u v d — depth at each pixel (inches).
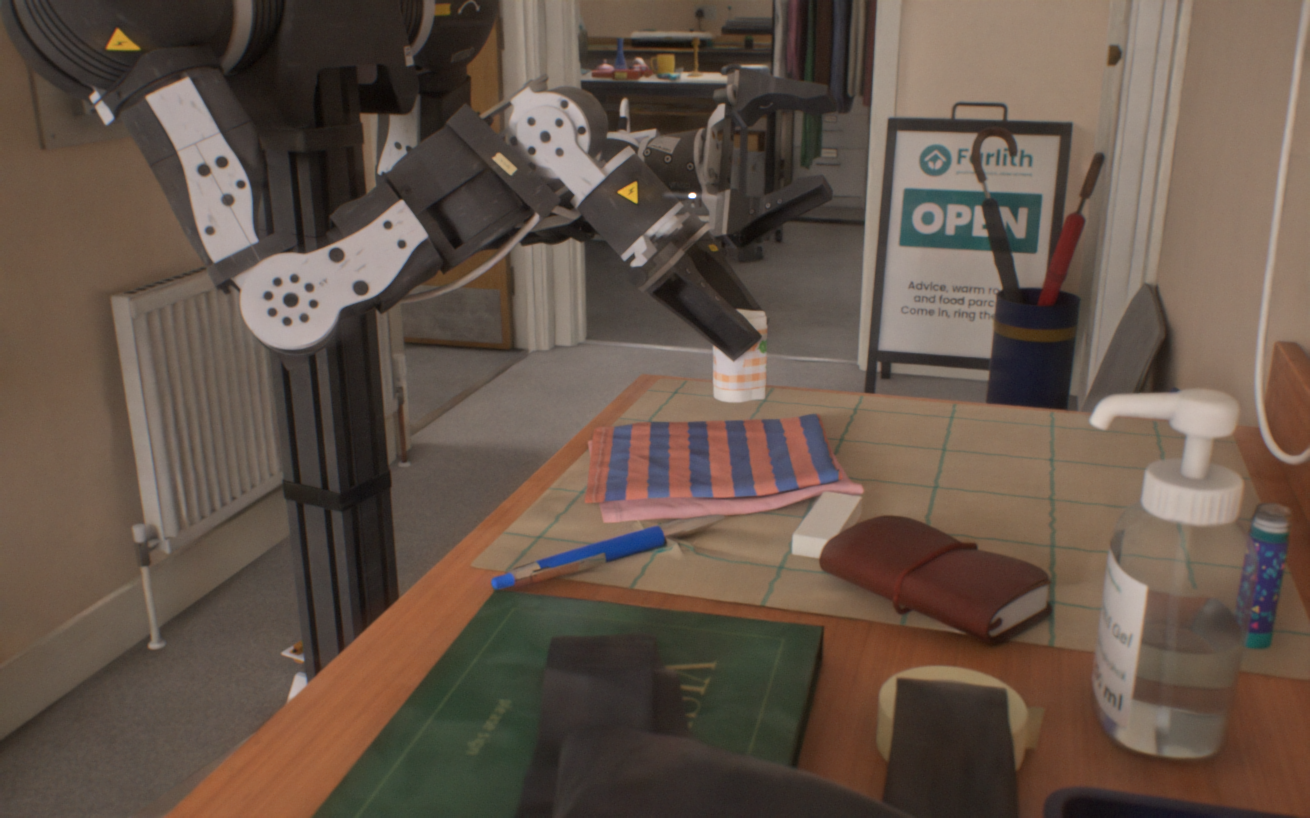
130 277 89.13
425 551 107.89
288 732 19.10
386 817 16.01
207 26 30.38
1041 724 19.31
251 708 84.22
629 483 27.89
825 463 28.36
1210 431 17.28
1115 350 67.49
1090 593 23.46
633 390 35.52
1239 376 39.90
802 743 18.72
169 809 44.11
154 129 29.62
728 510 26.78
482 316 166.85
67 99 81.14
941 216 136.58
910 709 17.79
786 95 39.42
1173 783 17.87
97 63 29.78
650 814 13.26
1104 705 18.80
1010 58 143.18
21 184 78.72
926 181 136.69
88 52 29.49
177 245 93.72
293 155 36.08
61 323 83.13
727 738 17.71
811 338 174.36
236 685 87.02
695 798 13.41
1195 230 53.88
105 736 81.05
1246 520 26.71
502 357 165.24
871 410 33.73
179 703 84.81
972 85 145.30
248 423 99.55
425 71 41.49
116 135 85.76
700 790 13.49
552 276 167.08
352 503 39.47
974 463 29.93
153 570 93.70
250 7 31.75
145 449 88.91
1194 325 51.31
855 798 13.77
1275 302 35.38
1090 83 141.63
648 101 310.80
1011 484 28.66
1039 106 143.96
